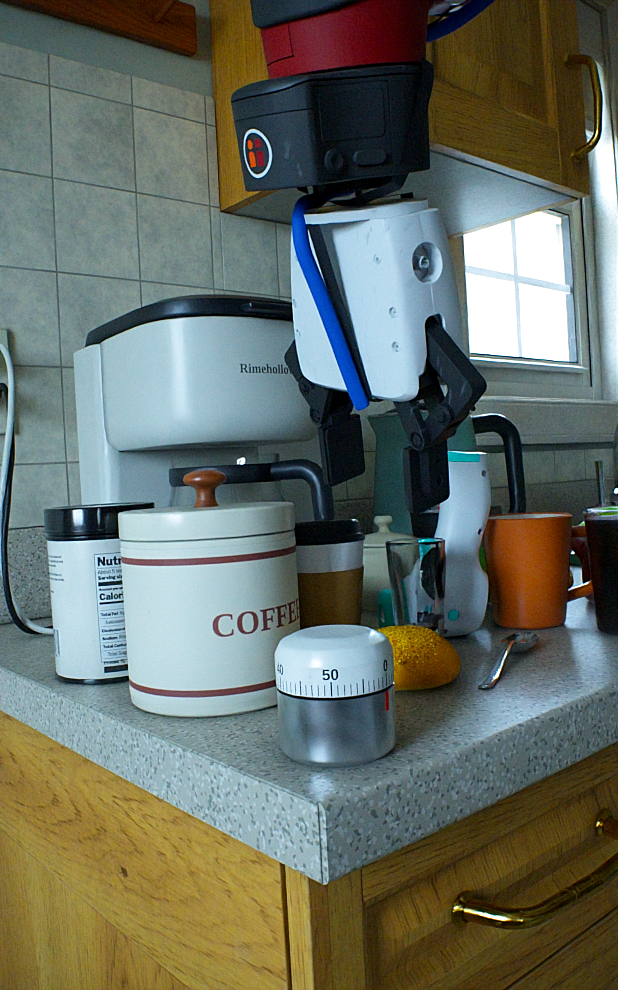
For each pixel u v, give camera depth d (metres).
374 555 0.839
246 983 0.443
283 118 0.386
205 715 0.502
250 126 0.398
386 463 1.043
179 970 0.501
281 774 0.401
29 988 0.727
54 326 0.934
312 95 0.380
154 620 0.508
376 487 1.062
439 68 0.900
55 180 0.933
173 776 0.460
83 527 0.595
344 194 0.475
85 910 0.608
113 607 0.601
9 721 0.703
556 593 0.707
